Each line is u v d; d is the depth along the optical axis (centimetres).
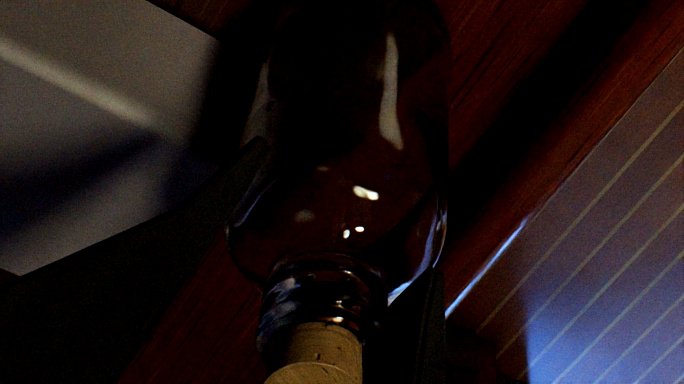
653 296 161.1
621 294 160.4
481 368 158.6
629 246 155.0
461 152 27.0
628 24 23.2
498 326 162.4
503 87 25.9
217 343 30.2
